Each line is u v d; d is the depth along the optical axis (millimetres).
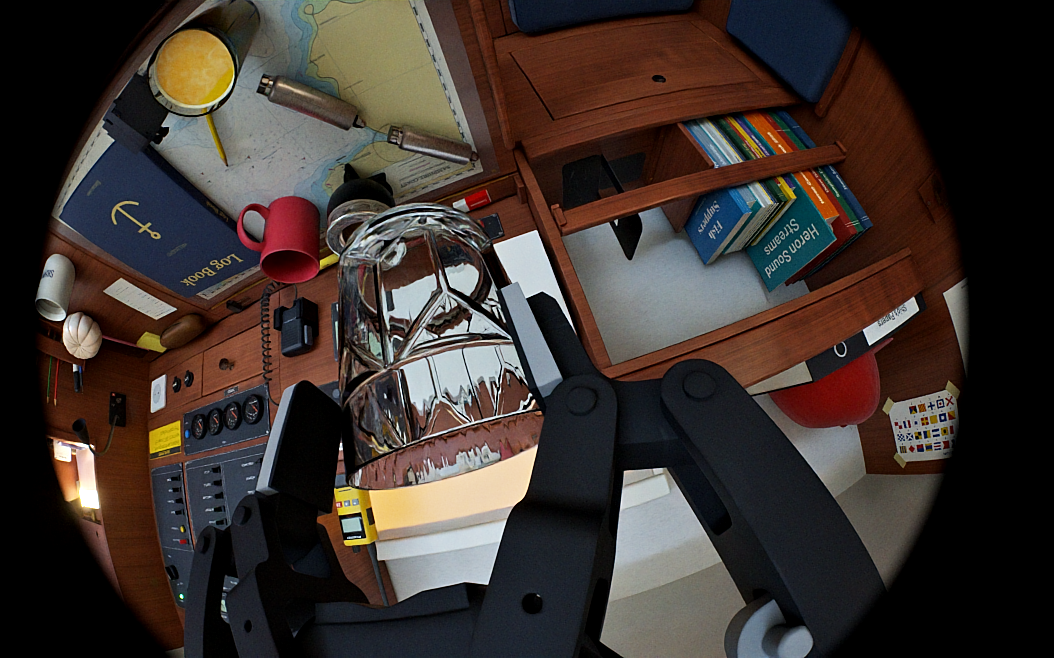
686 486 53
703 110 425
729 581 415
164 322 526
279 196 391
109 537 338
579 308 385
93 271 318
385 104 326
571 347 68
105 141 184
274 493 68
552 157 500
